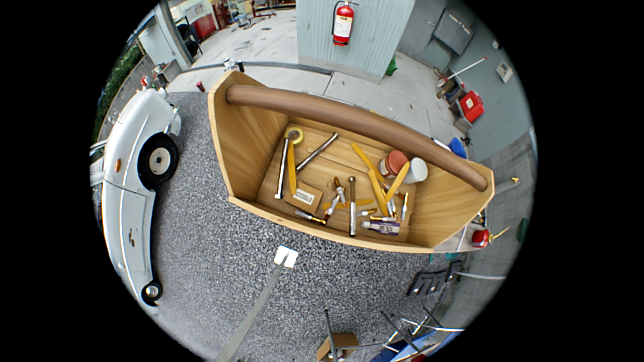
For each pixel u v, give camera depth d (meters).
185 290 0.536
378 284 0.712
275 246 0.817
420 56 1.691
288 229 0.860
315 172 0.329
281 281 0.725
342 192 0.292
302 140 0.347
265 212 0.204
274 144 0.325
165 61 1.241
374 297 0.673
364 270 0.761
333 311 0.637
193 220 0.818
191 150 1.024
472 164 0.138
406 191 0.318
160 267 0.548
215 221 0.840
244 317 0.555
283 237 0.834
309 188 0.290
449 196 0.186
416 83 1.441
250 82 0.157
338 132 0.350
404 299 0.627
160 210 0.795
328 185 0.320
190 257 0.704
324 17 0.776
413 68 1.610
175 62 1.324
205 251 0.744
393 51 0.876
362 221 0.285
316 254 0.806
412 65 1.650
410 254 0.784
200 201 0.876
